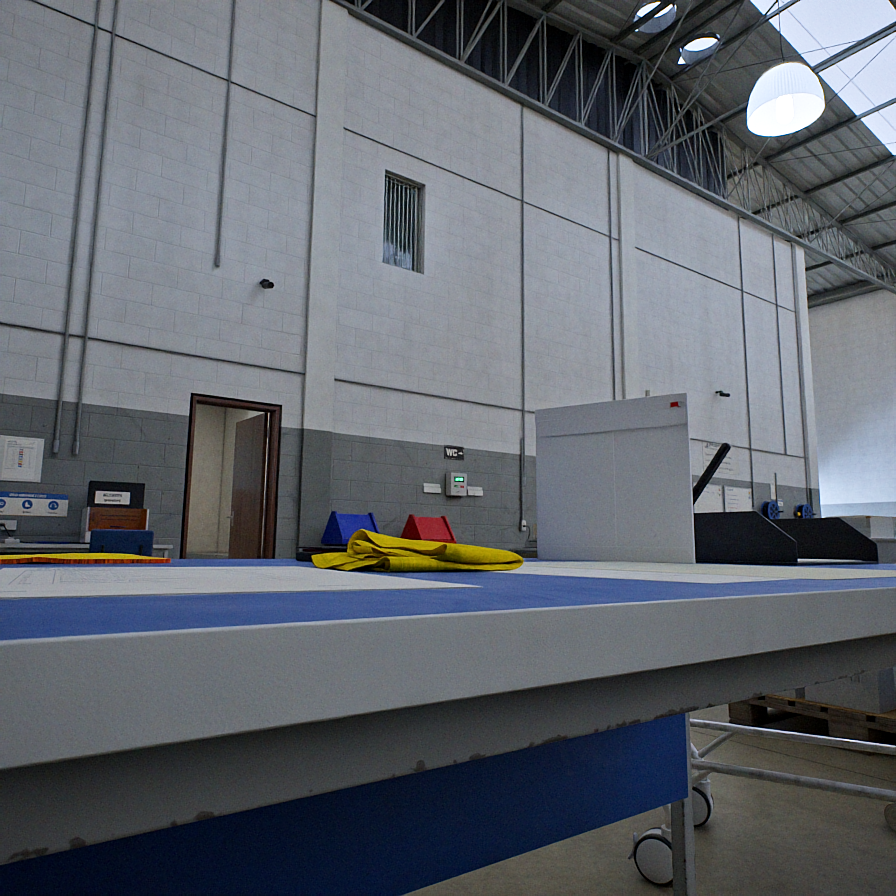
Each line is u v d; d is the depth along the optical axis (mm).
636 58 10572
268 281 6533
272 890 775
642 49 10466
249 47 6800
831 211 13949
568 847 1751
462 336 8013
